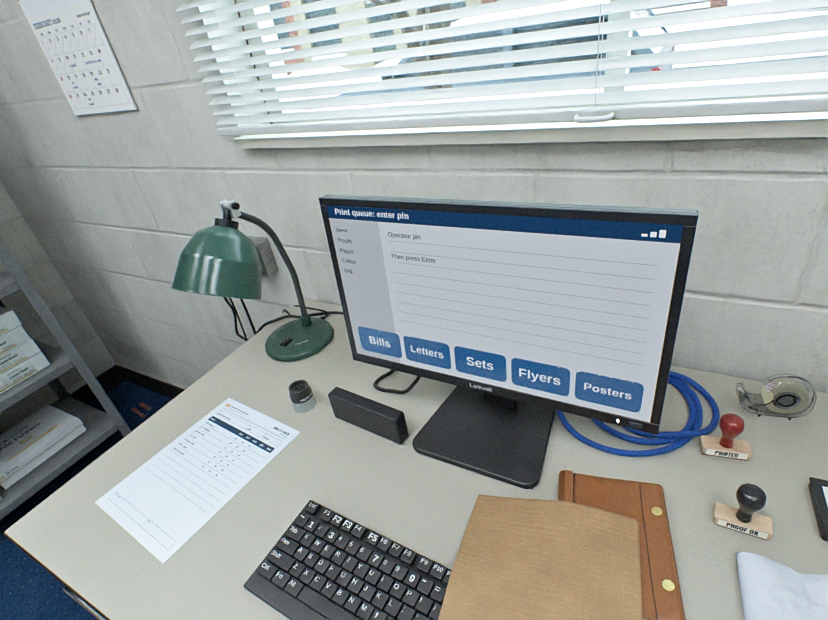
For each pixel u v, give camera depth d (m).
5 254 1.527
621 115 0.666
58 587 1.482
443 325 0.708
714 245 0.738
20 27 1.276
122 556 0.698
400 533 0.664
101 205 1.580
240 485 0.777
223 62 0.980
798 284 0.711
